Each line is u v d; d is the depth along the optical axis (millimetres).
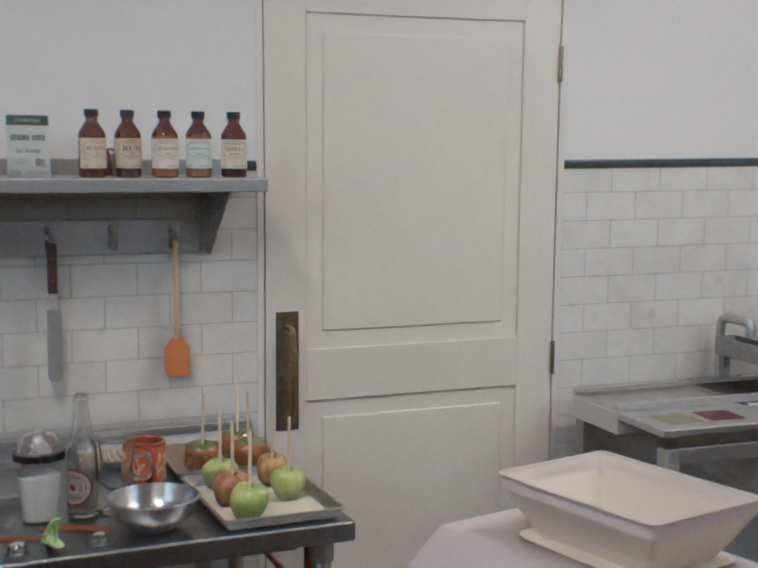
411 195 3248
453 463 3392
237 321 3112
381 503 3325
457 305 3338
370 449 3294
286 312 3155
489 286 3367
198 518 2483
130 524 2359
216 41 3008
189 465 2773
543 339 3447
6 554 2273
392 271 3255
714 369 3610
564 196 3416
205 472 2625
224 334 3103
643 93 3469
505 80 3309
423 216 3269
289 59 3080
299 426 3208
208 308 3080
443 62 3236
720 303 3652
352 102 3157
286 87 3086
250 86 3052
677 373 3627
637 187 3499
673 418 3159
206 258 3062
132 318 3013
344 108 3151
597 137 3432
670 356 3611
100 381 3003
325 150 3145
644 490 2517
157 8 2947
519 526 2518
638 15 3432
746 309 3689
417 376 3317
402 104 3208
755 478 3299
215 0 2995
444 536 2493
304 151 3123
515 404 3442
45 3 2855
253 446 2799
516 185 3365
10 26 2833
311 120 3127
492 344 3390
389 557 3353
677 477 2462
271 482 2582
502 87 3308
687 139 3541
